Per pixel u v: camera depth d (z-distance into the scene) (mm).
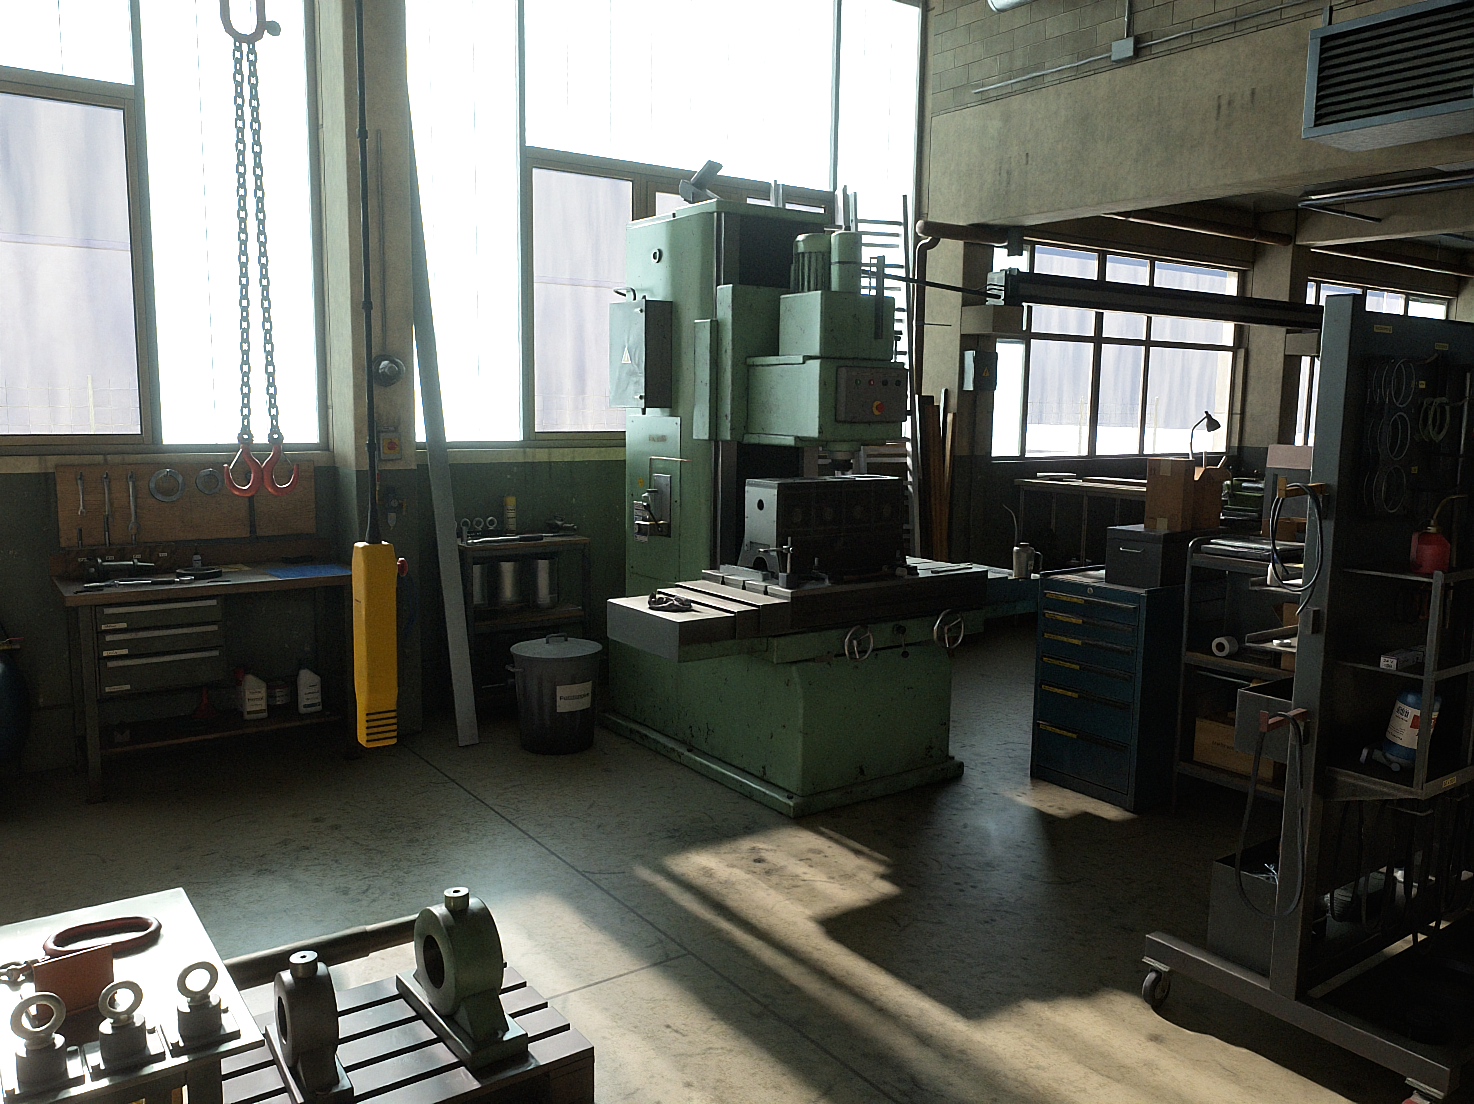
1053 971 3426
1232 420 10374
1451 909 3288
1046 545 8670
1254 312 9142
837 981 3349
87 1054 1526
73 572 4906
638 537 5759
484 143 6057
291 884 3958
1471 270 11899
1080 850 4358
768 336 5154
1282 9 5750
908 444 7382
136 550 5038
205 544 5341
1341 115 5006
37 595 5020
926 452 7546
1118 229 9024
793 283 5028
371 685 1984
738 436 5122
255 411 5549
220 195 5348
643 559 5738
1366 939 3120
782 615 4439
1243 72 5936
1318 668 2800
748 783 4872
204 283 5352
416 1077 2616
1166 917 3798
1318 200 8416
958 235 7401
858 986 3322
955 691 6728
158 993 1698
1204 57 6106
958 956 3511
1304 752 2843
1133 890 4006
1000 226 7596
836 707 4749
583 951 3509
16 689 4587
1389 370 2719
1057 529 9017
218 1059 1550
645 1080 2850
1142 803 4813
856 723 4826
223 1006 1641
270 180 5467
